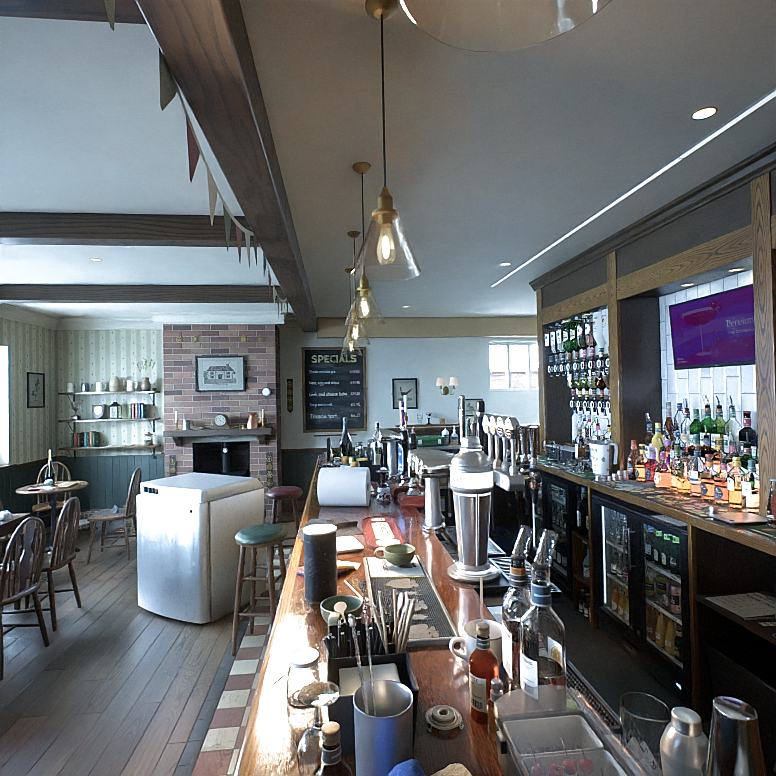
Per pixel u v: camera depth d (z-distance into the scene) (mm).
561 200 2723
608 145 2117
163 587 3540
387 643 942
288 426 6775
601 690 2631
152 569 3605
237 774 779
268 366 6269
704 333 2941
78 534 5842
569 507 3627
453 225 3100
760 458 2267
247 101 1440
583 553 3598
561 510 3661
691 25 1424
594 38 1469
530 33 1444
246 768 789
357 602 1300
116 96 1708
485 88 1702
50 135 1953
